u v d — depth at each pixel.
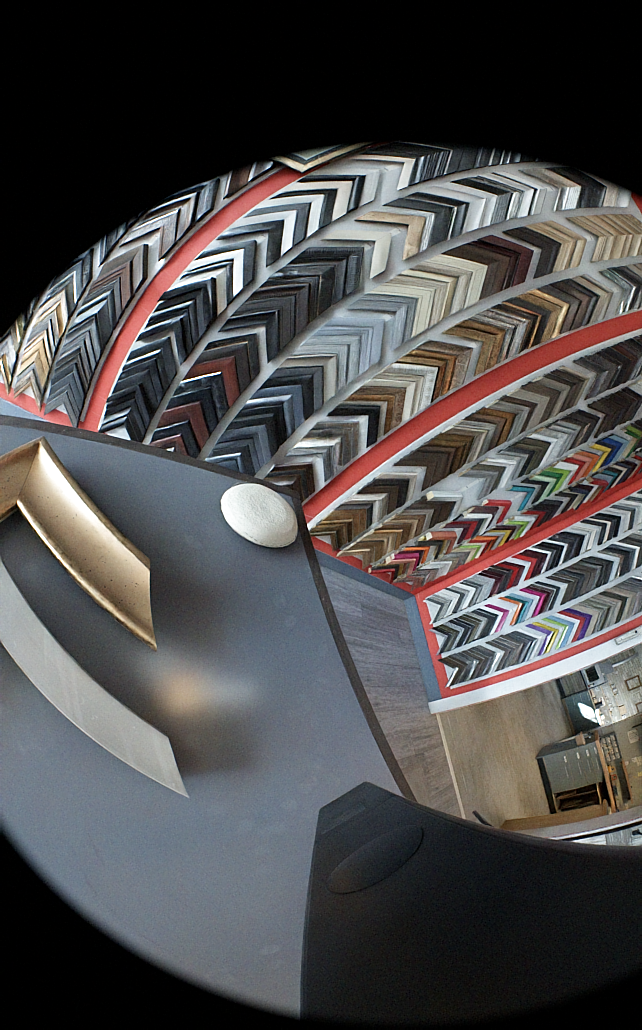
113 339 0.259
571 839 0.865
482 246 0.300
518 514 1.551
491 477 1.236
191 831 0.081
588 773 2.461
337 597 1.636
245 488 0.246
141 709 0.106
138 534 0.149
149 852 0.051
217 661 0.168
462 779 1.619
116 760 0.075
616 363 0.669
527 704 3.781
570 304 0.469
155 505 0.168
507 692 1.520
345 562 1.686
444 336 0.634
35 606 0.065
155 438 0.663
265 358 0.590
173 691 0.130
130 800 0.066
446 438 1.009
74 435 0.097
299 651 0.235
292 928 0.061
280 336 0.524
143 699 0.110
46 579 0.076
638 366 0.653
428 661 1.943
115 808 0.055
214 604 0.187
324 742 0.202
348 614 1.640
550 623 1.520
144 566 0.126
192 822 0.086
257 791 0.134
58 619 0.078
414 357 0.691
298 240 0.232
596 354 0.659
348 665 0.275
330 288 0.418
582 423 0.973
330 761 0.195
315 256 0.301
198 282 0.241
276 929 0.055
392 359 0.696
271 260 0.273
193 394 0.587
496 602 1.786
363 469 1.117
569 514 1.640
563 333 0.597
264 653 0.205
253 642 0.201
